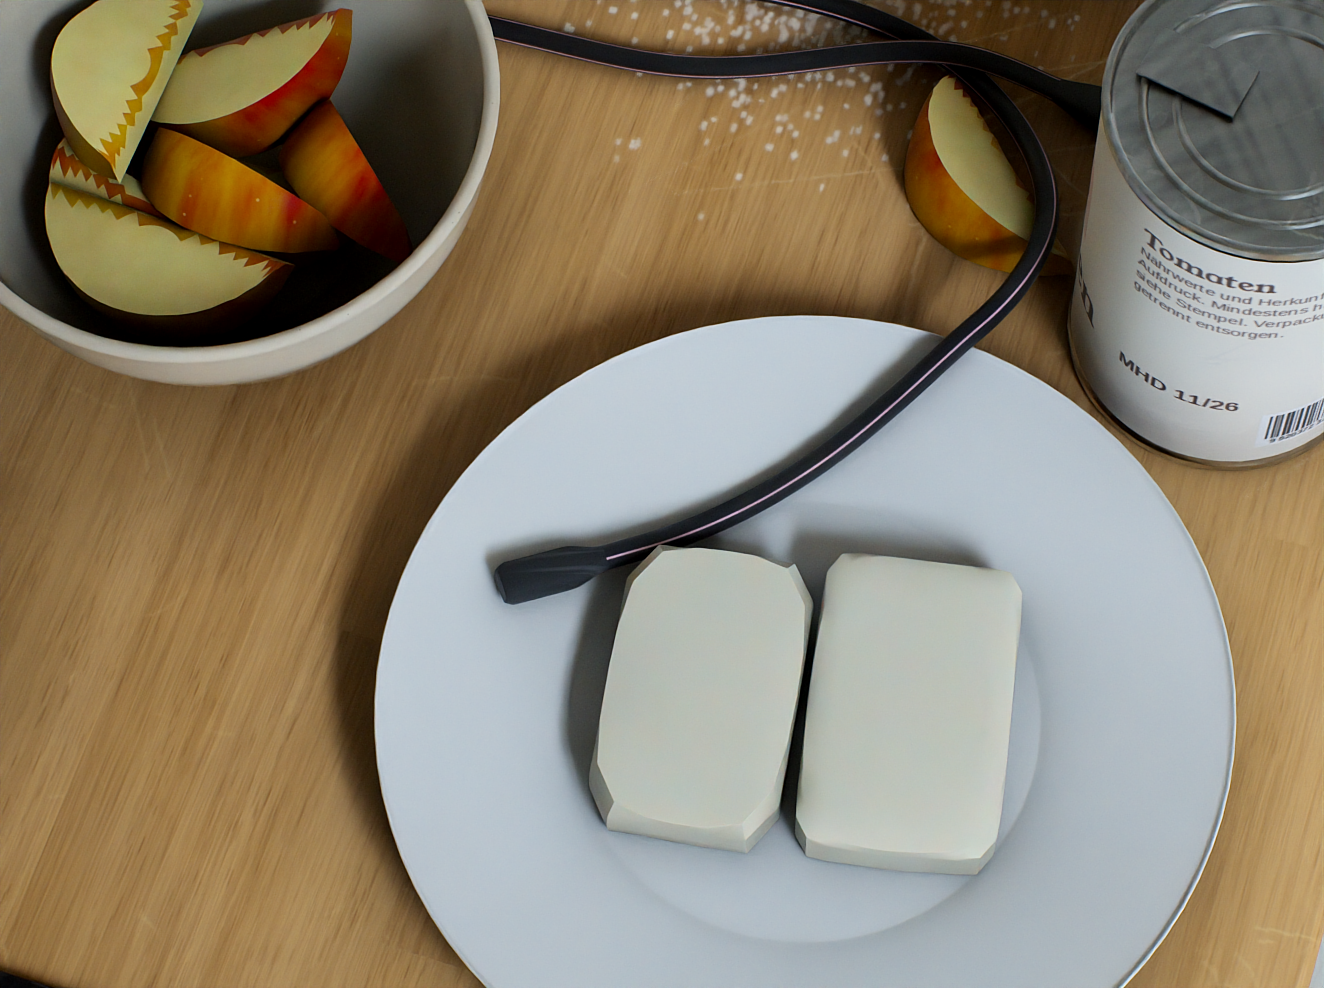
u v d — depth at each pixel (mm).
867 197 862
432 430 838
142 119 828
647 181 865
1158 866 769
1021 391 819
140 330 814
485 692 796
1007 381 820
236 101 827
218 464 836
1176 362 784
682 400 824
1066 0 884
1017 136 858
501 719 795
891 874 781
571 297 852
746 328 827
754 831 774
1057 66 876
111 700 811
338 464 835
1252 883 783
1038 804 785
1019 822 784
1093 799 782
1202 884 783
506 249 858
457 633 800
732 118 872
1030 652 802
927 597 792
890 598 792
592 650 806
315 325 777
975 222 840
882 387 824
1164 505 804
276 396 843
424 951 782
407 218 845
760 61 871
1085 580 804
